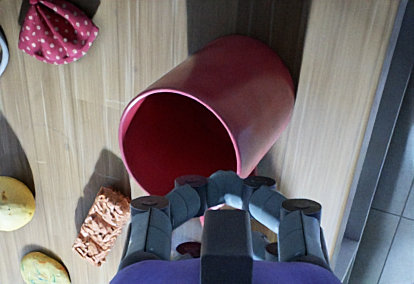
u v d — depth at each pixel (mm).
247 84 342
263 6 368
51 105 496
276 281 183
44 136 521
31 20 438
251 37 383
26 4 449
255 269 186
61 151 522
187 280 182
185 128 417
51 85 483
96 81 460
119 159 496
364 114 378
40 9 429
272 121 359
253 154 341
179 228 510
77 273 614
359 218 1322
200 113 429
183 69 341
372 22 344
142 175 372
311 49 369
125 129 354
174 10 396
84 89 470
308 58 373
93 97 471
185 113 420
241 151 323
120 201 507
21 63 485
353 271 1561
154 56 424
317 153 409
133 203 253
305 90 386
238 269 158
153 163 383
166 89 319
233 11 378
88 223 532
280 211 252
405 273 1491
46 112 503
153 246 217
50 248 611
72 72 466
